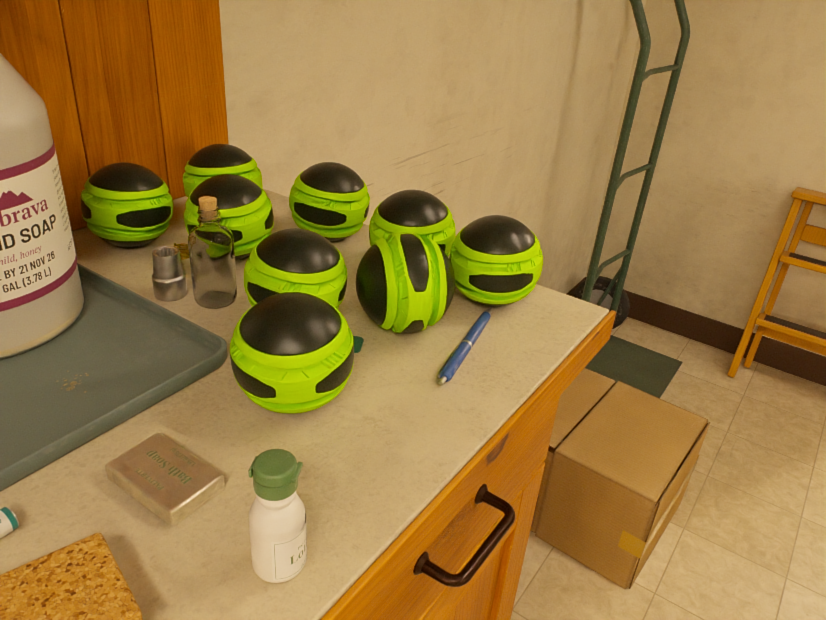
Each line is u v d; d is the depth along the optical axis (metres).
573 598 1.433
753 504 1.713
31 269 0.513
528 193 1.824
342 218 0.723
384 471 0.456
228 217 0.664
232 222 0.663
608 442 1.478
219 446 0.466
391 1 1.083
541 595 1.434
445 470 0.460
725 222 2.196
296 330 0.454
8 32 0.625
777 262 2.036
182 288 0.632
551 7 1.562
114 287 0.621
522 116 1.630
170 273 0.619
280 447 0.469
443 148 1.373
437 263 0.572
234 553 0.389
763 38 1.946
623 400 1.615
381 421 0.501
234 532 0.402
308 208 0.718
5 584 0.329
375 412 0.509
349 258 0.736
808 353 2.197
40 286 0.524
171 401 0.504
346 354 0.475
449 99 1.329
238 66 0.875
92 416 0.477
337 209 0.716
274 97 0.945
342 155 1.112
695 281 2.325
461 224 1.555
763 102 2.006
